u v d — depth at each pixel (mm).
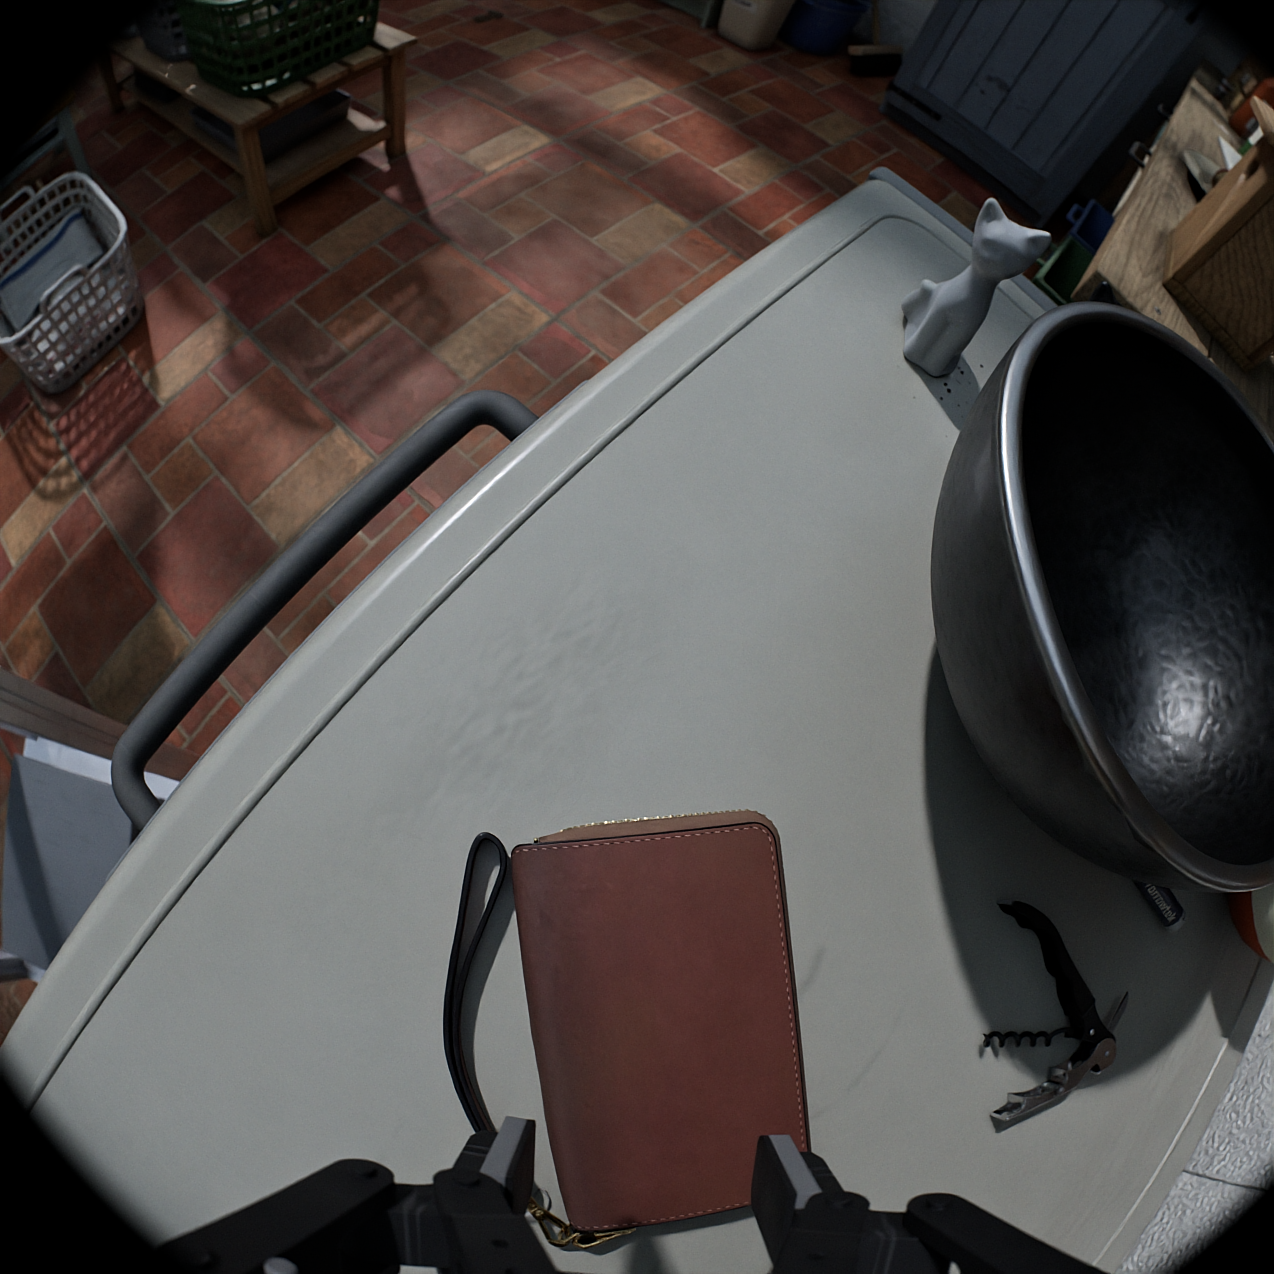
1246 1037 309
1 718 368
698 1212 214
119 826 694
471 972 246
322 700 264
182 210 1249
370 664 271
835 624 323
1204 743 309
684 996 242
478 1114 218
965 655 236
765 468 339
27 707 413
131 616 996
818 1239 81
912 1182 250
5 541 950
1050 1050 283
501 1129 129
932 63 1636
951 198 1819
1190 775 301
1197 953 318
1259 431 272
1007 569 203
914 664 326
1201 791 290
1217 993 314
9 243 925
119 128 1292
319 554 304
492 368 1287
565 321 1353
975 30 1451
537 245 1402
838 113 1846
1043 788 215
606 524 313
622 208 1489
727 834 264
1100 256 454
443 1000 240
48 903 626
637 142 1584
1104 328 262
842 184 1704
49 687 915
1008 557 202
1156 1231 291
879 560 339
